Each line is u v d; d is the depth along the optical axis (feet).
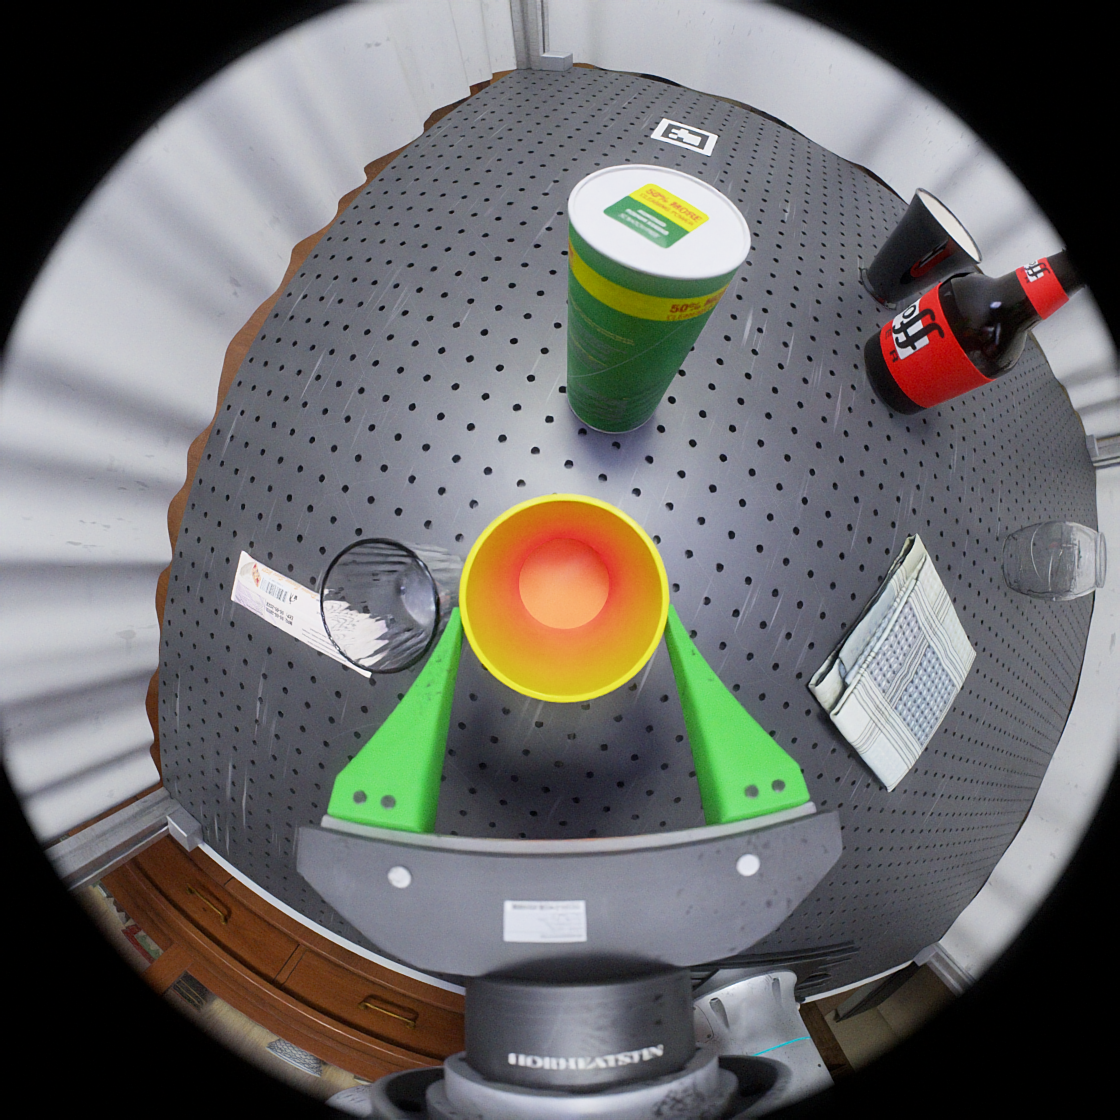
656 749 0.928
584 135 0.954
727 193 0.946
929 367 0.673
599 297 0.443
